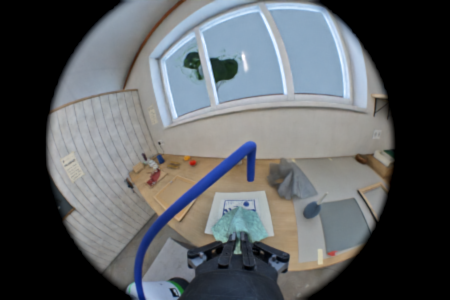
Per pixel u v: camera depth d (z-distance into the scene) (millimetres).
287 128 437
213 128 651
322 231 87
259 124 504
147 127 1086
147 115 971
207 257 58
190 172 627
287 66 341
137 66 632
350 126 185
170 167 749
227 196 376
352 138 192
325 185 219
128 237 448
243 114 517
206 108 742
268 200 301
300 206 214
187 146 871
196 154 869
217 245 75
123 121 725
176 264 152
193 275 115
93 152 363
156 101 771
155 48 443
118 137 677
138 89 825
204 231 234
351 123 173
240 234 108
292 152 481
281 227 181
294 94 416
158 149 1238
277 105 387
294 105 343
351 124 175
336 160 284
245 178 464
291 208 227
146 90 762
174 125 773
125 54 387
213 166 647
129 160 818
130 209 674
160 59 623
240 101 605
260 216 248
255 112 481
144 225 770
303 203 218
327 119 281
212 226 249
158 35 346
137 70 667
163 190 455
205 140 736
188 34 404
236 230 125
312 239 89
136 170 737
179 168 710
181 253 210
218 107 696
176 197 398
